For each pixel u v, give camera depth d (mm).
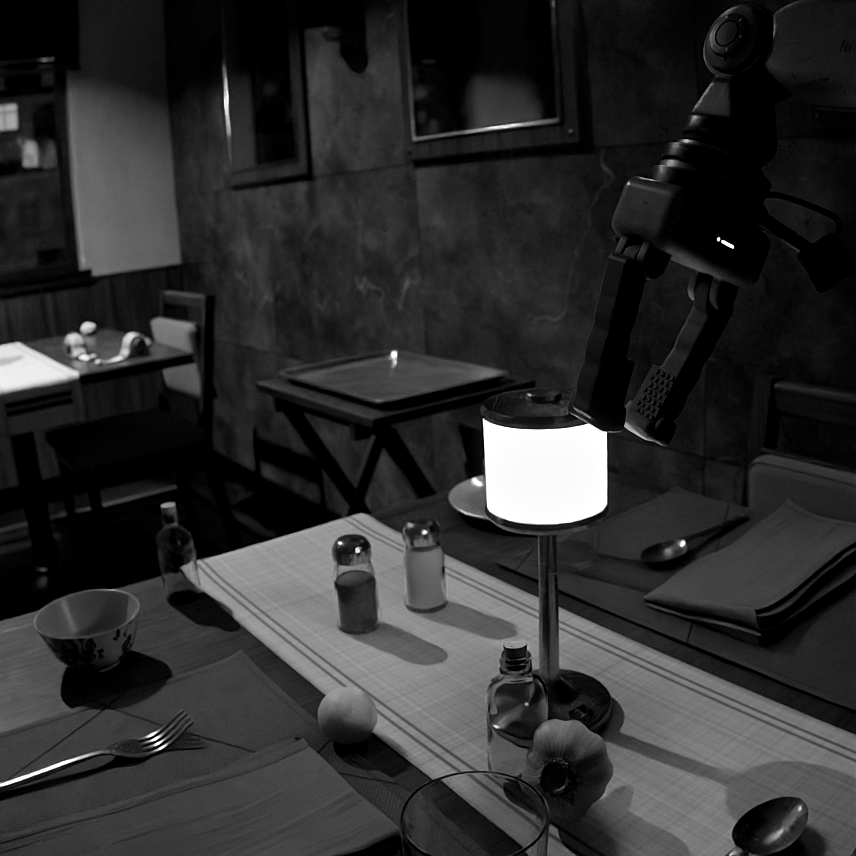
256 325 3163
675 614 748
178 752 591
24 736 602
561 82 1706
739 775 525
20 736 602
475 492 1080
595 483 551
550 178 1825
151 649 750
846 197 1283
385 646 742
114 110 3376
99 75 3303
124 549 2943
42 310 3340
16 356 2564
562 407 543
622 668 676
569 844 480
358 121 2369
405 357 2106
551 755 483
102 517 2498
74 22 3149
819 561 773
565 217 1815
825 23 380
